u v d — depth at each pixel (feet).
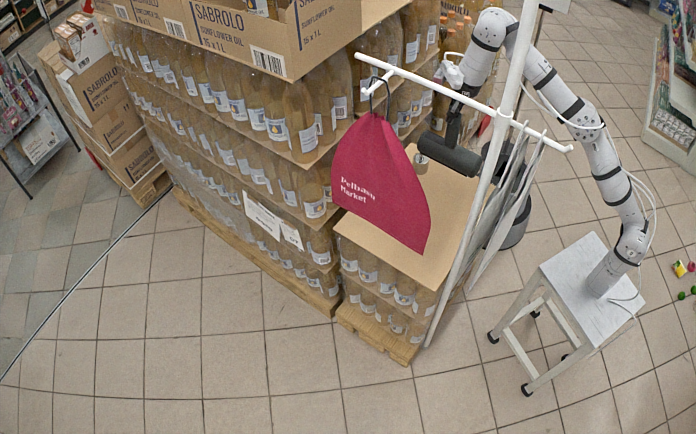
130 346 6.299
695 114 7.156
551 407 5.561
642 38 12.160
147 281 7.035
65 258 7.320
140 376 5.996
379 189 3.620
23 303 6.666
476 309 6.622
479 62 3.033
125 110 6.455
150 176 7.785
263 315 6.681
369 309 5.864
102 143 6.420
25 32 14.395
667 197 7.803
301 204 4.440
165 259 7.299
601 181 3.138
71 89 5.280
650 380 5.547
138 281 7.034
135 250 7.420
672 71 8.141
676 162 8.347
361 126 3.179
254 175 4.672
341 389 5.964
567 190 7.964
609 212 7.619
